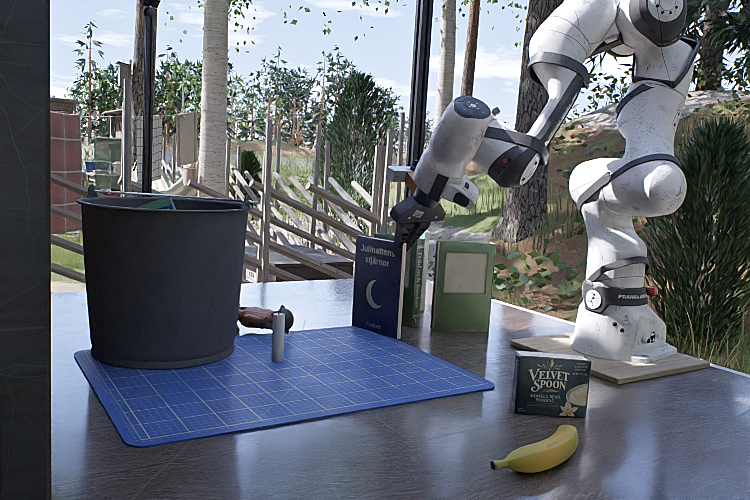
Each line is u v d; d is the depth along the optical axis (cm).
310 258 414.8
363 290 146.5
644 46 130.3
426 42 210.5
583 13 127.0
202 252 110.8
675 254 408.9
